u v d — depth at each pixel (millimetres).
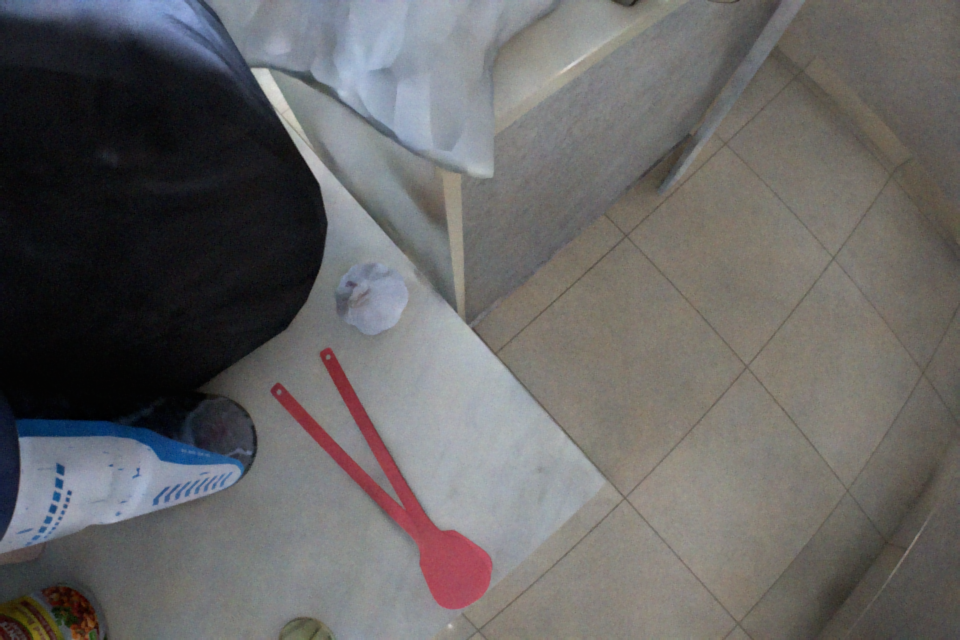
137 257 163
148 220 151
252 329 289
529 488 307
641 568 1009
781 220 1198
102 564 291
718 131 1258
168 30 123
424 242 574
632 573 1007
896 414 1077
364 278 294
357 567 296
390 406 319
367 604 290
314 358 326
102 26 96
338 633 285
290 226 215
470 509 304
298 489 307
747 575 998
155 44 112
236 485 307
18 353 156
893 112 1142
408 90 277
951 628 654
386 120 293
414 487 308
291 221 212
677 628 974
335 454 309
